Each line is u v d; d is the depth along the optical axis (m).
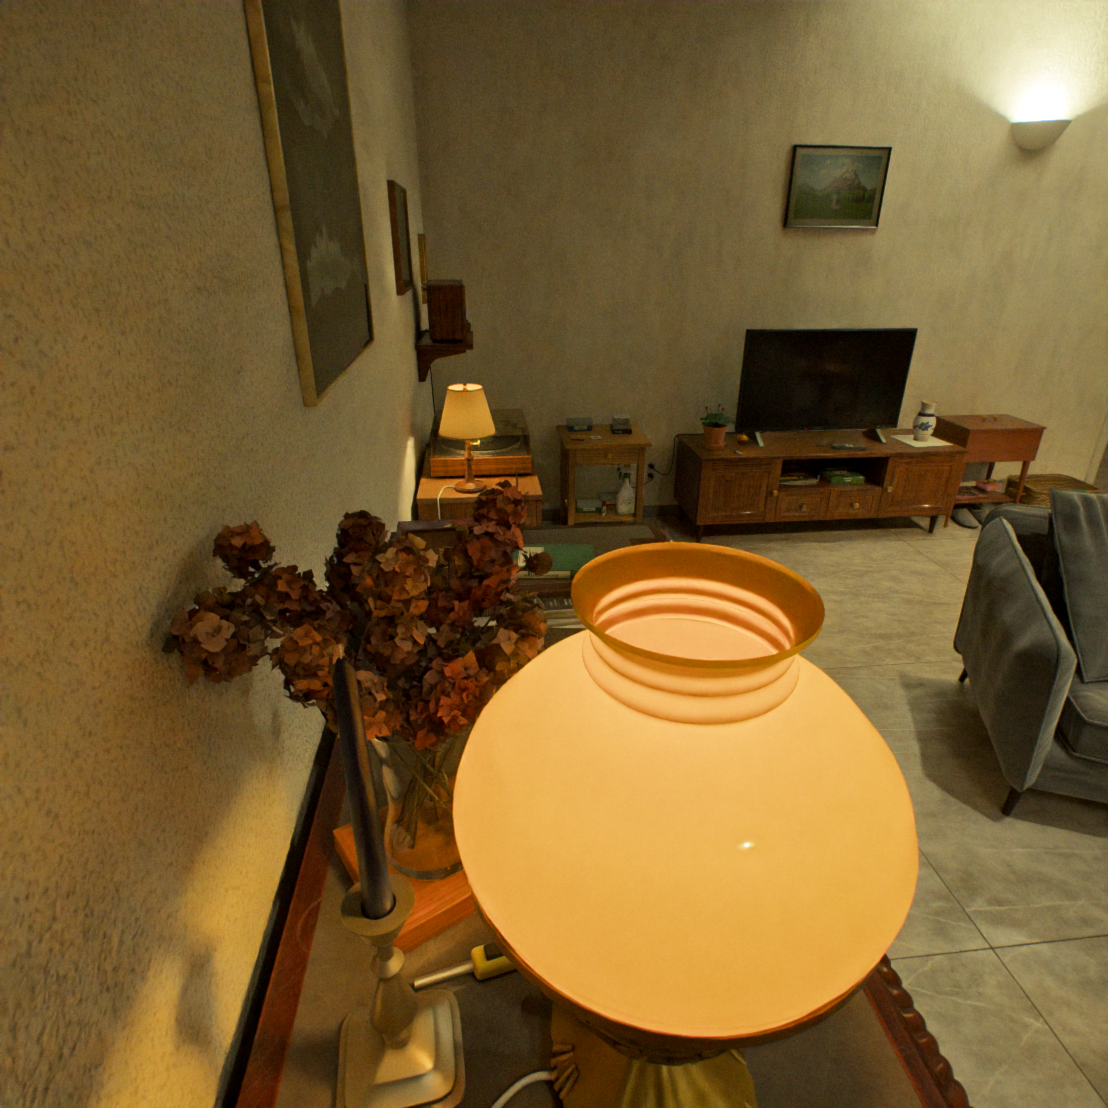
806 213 3.657
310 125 1.021
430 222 3.484
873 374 3.843
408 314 2.545
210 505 0.619
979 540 2.419
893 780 0.383
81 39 0.443
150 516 0.506
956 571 3.614
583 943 0.324
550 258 3.618
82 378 0.427
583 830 0.335
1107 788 1.922
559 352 3.824
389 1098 0.533
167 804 0.513
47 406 0.391
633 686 0.357
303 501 0.940
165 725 0.515
